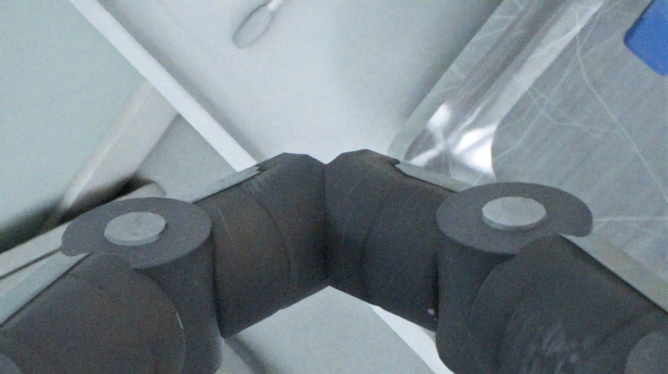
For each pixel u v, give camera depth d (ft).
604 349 0.388
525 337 0.414
